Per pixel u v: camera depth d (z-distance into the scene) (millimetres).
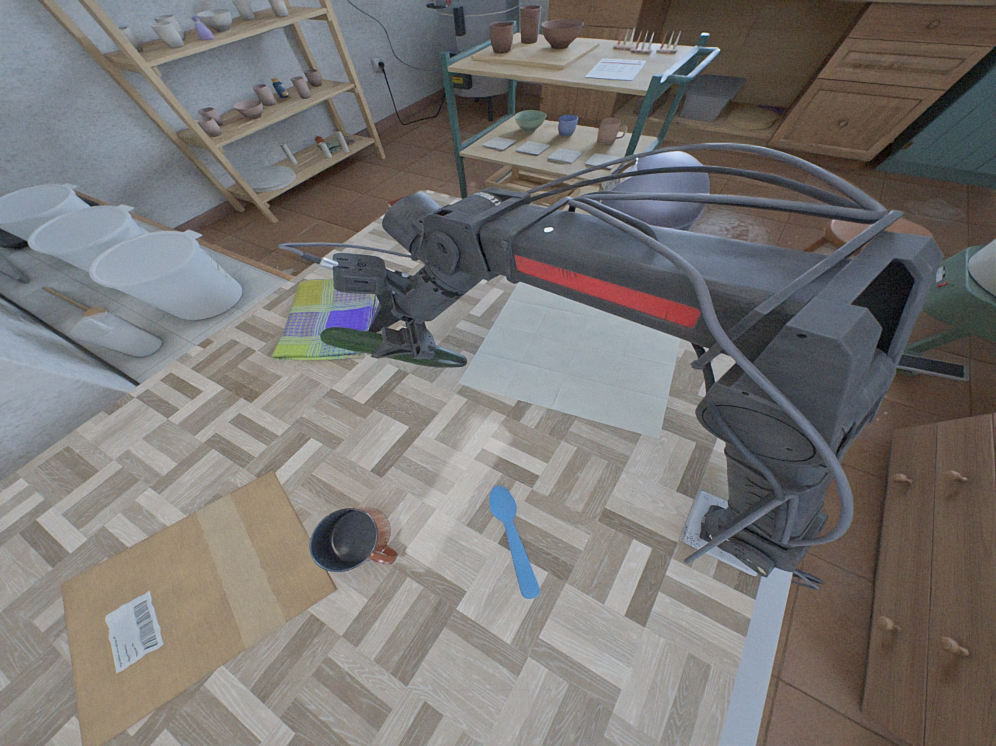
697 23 2190
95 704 360
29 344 664
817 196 166
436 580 410
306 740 340
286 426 535
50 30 1330
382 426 526
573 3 1977
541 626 380
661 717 336
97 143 1584
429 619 389
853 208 151
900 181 2029
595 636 373
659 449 485
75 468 513
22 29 1283
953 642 686
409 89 2767
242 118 1835
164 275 713
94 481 500
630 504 446
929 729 664
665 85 1040
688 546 416
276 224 2103
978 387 1271
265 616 395
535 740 332
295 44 1990
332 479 484
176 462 511
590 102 2385
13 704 366
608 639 371
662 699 343
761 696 343
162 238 789
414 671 365
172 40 1414
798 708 830
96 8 1186
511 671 361
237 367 605
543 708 344
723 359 563
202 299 815
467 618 388
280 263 1889
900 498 973
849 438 159
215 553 435
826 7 1911
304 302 669
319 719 348
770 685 855
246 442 523
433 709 347
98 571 430
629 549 418
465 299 670
